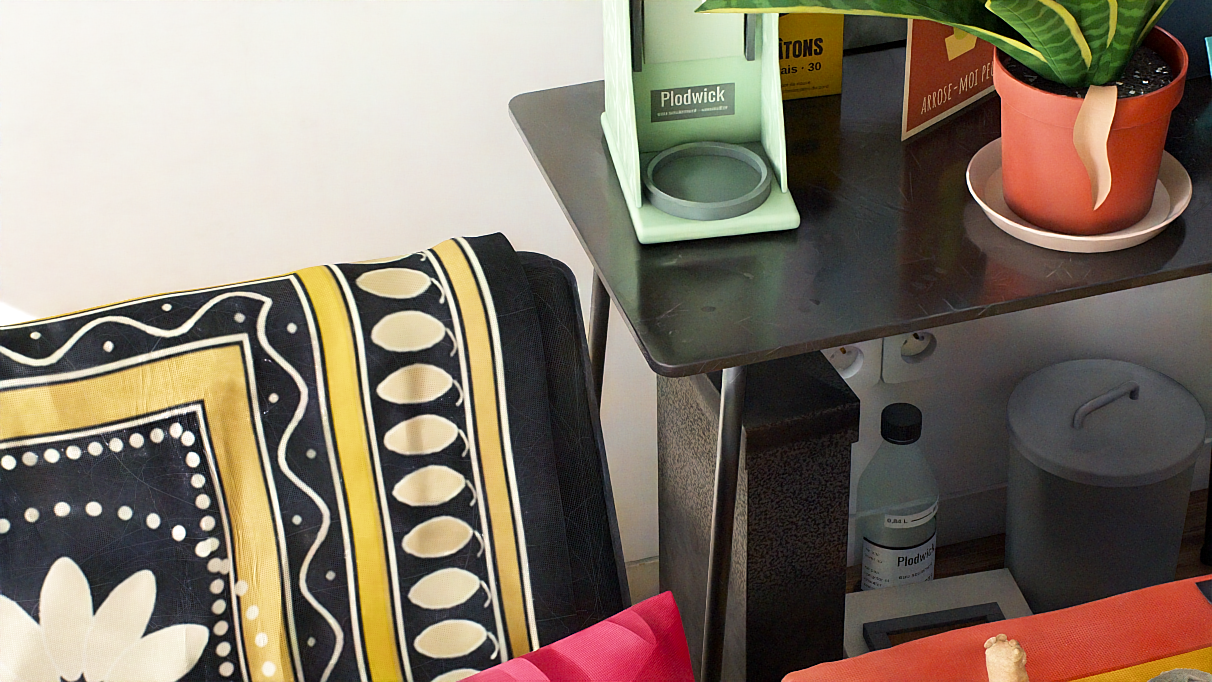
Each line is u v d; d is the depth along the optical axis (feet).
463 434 6.250
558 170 7.006
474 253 6.272
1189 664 6.546
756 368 7.407
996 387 8.988
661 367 6.248
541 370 6.276
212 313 6.112
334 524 6.183
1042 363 8.991
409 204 7.856
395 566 6.217
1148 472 8.228
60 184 7.464
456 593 6.263
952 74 7.135
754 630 7.628
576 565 6.363
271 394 6.122
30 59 7.220
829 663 6.617
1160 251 6.605
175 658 6.092
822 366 7.408
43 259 7.583
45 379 5.994
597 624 5.890
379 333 6.157
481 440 6.260
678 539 8.051
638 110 6.875
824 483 7.409
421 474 6.219
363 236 7.870
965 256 6.606
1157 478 8.254
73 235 7.569
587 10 7.668
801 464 7.335
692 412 7.630
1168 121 6.572
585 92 7.362
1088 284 6.488
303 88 7.528
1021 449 8.393
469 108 7.733
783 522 7.432
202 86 7.426
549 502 6.307
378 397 6.184
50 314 7.693
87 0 7.173
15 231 7.504
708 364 6.257
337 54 7.500
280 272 7.852
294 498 6.150
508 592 6.295
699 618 8.030
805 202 6.841
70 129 7.376
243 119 7.525
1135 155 6.513
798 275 6.550
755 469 7.280
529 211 8.001
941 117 7.183
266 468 6.131
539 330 6.261
